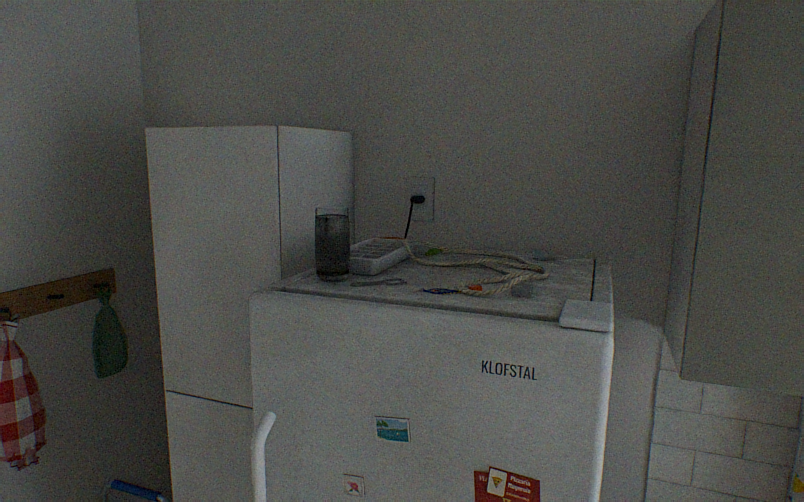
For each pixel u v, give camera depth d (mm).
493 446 828
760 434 1297
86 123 1599
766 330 972
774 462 1296
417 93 1457
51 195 1514
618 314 1370
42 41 1457
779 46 894
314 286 999
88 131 1607
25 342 1476
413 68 1449
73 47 1542
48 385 1549
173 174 1280
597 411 762
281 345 936
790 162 916
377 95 1498
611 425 1424
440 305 896
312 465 957
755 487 1321
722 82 931
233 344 1303
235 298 1277
